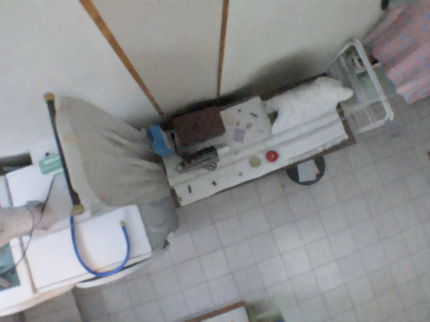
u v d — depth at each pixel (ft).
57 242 3.753
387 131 7.232
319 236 6.820
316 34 3.745
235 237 6.822
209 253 6.764
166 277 6.677
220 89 4.683
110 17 1.945
